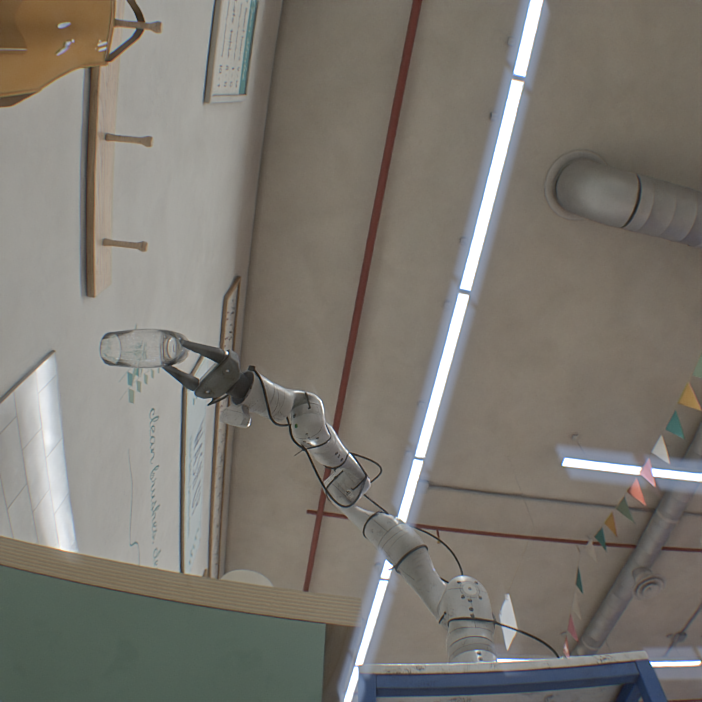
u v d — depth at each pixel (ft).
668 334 11.665
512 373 12.045
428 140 9.965
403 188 10.344
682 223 9.299
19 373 2.880
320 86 9.543
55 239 3.058
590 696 2.546
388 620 15.520
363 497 13.490
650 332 11.642
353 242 10.786
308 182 10.282
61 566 1.894
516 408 12.430
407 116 9.780
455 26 9.104
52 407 3.306
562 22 9.039
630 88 9.506
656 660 15.195
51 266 3.068
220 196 7.296
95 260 3.553
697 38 9.060
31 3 1.932
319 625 1.912
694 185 10.263
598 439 12.831
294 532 13.985
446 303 11.277
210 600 1.917
